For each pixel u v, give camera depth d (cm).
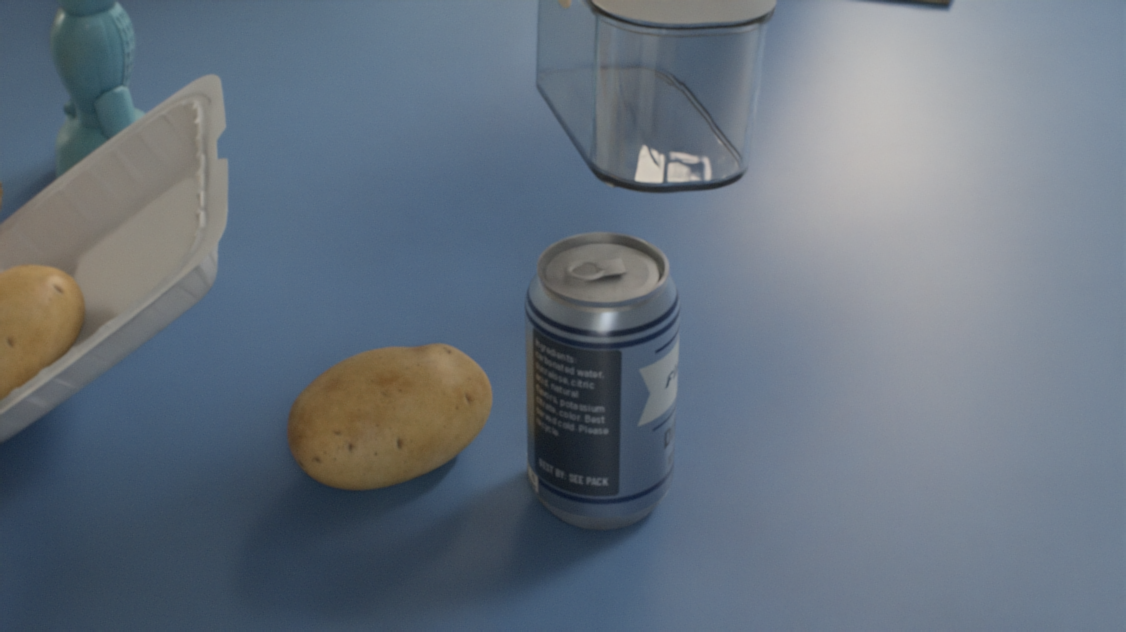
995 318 95.6
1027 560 79.7
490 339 94.3
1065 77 119.1
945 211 104.8
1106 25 125.9
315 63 121.4
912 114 114.8
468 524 82.1
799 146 111.3
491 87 118.2
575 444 78.4
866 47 122.9
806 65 120.6
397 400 81.9
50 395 84.2
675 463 85.7
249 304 97.2
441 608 77.5
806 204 105.5
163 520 82.4
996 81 118.6
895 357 92.7
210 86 93.5
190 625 76.7
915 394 90.0
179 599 78.0
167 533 81.7
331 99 117.0
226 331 95.1
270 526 82.1
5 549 80.8
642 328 75.4
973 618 76.7
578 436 78.1
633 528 81.8
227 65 121.3
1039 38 124.1
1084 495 83.4
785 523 82.0
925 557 80.0
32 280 87.0
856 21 126.4
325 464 81.5
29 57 122.8
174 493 84.0
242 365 92.5
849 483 84.3
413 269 99.9
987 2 129.1
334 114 115.2
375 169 109.3
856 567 79.5
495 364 92.4
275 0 130.0
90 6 102.1
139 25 126.8
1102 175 108.2
